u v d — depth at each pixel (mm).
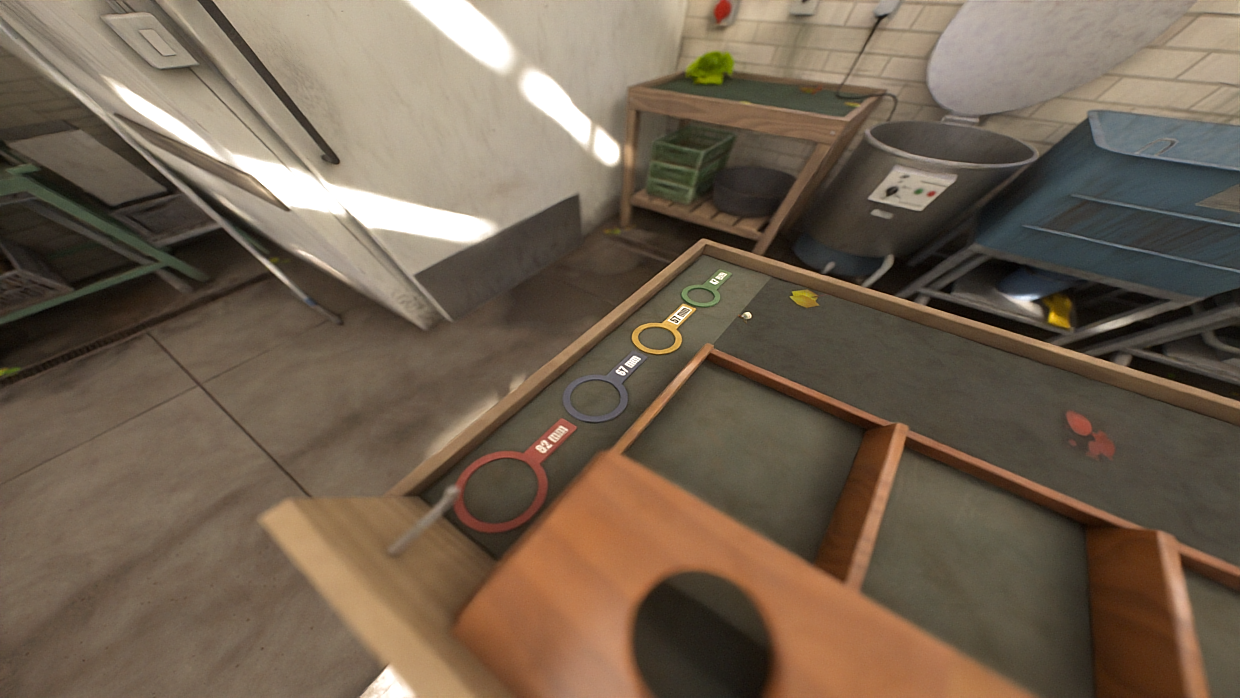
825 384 428
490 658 170
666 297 538
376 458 1175
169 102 668
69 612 899
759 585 190
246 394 1347
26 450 1195
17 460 1171
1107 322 1274
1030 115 1280
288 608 904
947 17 1196
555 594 188
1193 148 1119
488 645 174
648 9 1375
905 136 1419
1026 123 1301
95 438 1224
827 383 429
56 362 1453
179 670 826
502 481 349
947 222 1328
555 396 417
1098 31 1034
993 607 281
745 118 1287
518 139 1228
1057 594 287
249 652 847
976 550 308
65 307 1683
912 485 346
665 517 213
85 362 1454
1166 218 971
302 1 657
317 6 676
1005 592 288
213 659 839
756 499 338
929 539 314
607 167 1837
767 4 1407
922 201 1169
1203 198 906
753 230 1683
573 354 432
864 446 364
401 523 262
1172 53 1035
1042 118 1270
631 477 230
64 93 1473
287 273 1861
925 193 1146
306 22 678
